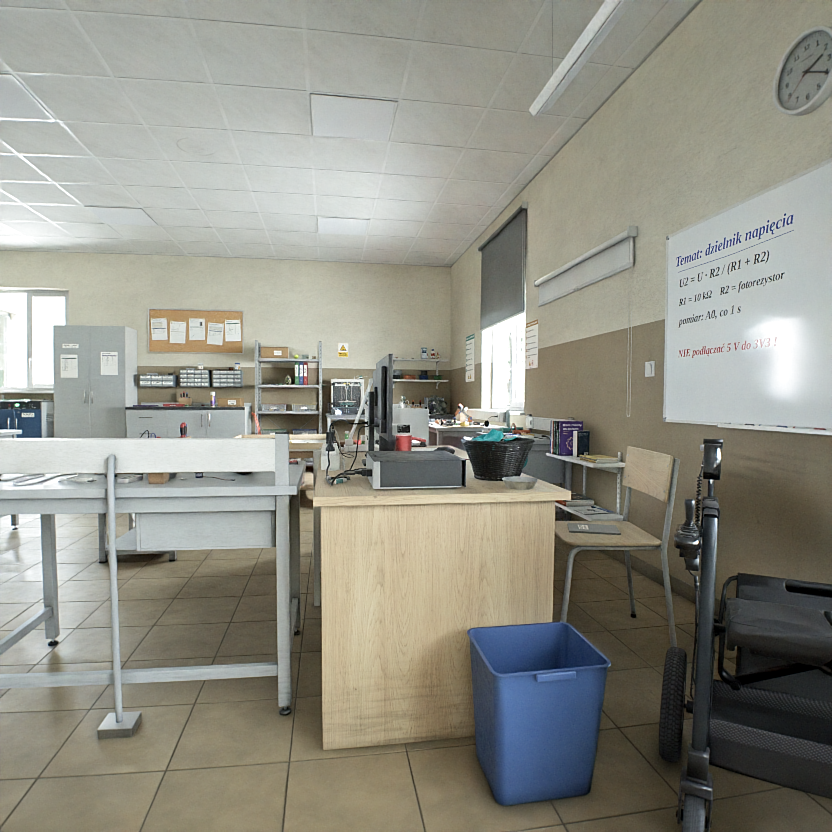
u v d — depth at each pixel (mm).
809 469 1981
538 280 4494
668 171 2824
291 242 6741
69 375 6764
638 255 3121
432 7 2624
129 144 4071
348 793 1330
